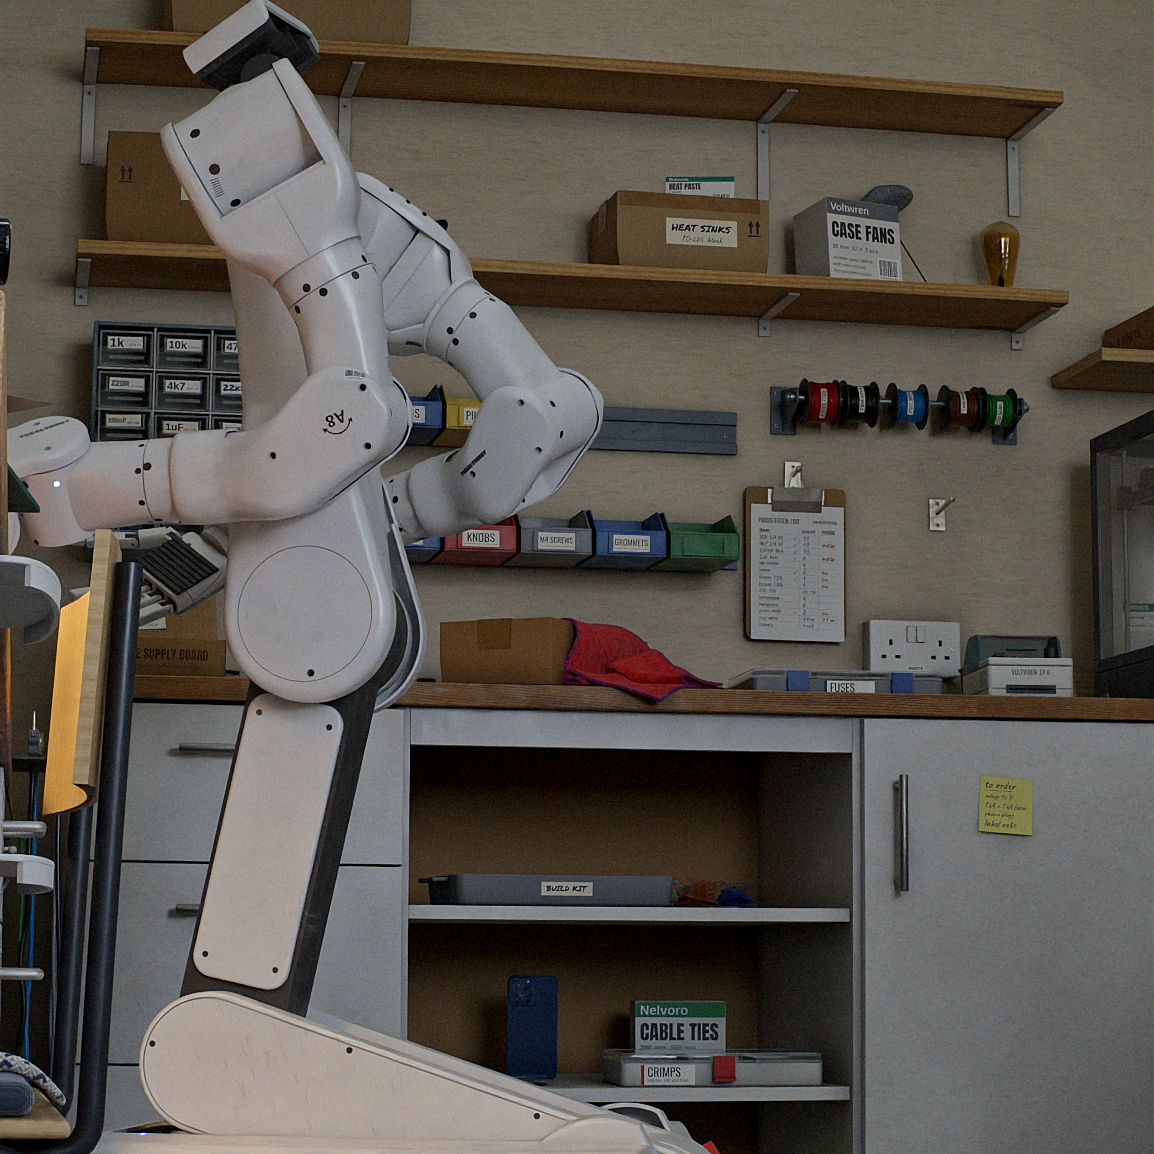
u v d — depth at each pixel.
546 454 2.900
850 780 3.869
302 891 2.632
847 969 3.852
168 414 4.146
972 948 3.842
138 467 2.541
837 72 4.558
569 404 2.933
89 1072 1.660
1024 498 4.526
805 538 4.423
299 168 2.533
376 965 3.685
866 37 4.575
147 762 3.662
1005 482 4.523
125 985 3.620
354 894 3.691
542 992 4.041
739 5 4.540
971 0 4.620
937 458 4.506
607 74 4.282
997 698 3.885
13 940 4.137
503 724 3.778
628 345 4.432
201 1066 2.580
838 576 4.425
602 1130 2.496
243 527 2.628
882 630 4.409
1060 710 3.900
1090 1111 3.845
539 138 4.447
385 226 2.946
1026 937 3.858
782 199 4.512
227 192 2.522
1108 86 4.647
